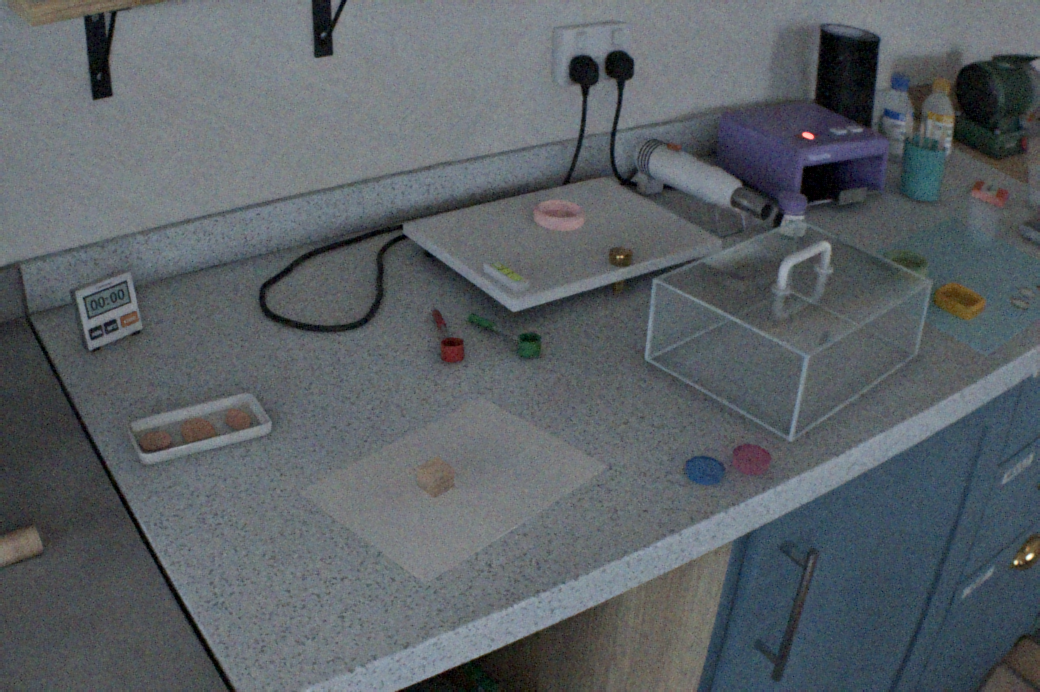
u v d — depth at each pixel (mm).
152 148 1180
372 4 1221
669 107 1502
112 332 1114
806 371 896
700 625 1047
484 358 1072
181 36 1135
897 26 1669
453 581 800
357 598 788
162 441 957
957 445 1122
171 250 1230
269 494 897
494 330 1110
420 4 1249
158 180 1201
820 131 1395
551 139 1430
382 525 858
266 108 1222
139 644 751
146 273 1229
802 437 937
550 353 1076
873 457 944
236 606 784
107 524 867
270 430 969
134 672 727
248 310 1172
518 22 1322
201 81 1170
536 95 1386
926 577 1247
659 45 1442
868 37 1503
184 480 916
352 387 1034
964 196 1447
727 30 1488
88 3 945
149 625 768
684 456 921
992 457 1182
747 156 1430
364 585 800
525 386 1026
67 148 1133
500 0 1295
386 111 1296
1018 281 1201
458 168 1362
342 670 727
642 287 1193
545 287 1123
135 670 729
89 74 1106
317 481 911
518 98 1375
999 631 1548
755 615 1023
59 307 1195
